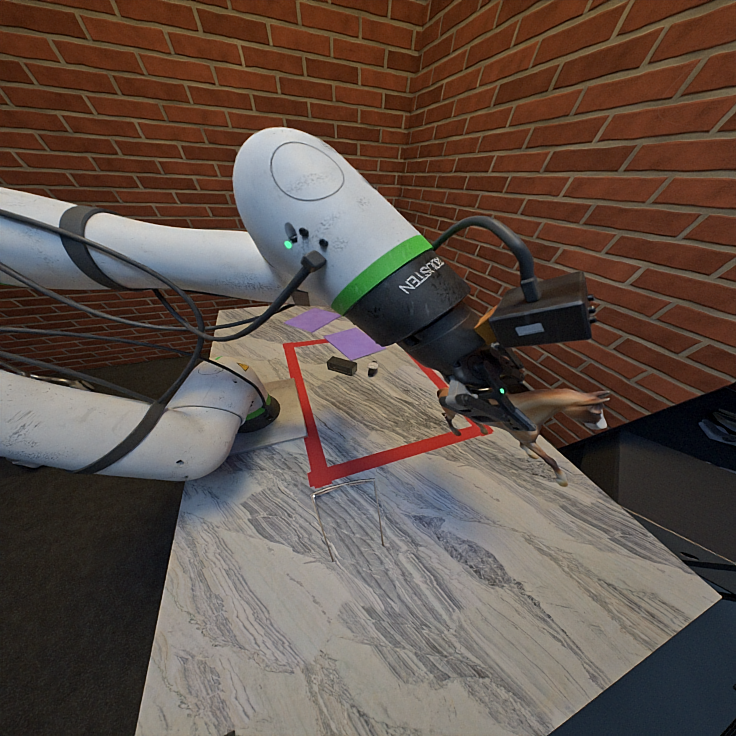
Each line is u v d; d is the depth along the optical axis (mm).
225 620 356
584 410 194
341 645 341
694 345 501
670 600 393
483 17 687
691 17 400
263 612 364
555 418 845
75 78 762
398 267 151
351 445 598
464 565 419
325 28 825
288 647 338
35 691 640
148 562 860
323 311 1172
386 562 418
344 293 167
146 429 298
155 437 305
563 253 674
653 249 515
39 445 238
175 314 299
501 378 251
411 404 717
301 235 147
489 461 579
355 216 143
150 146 923
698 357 500
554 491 528
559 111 592
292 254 161
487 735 290
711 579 588
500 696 313
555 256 695
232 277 260
